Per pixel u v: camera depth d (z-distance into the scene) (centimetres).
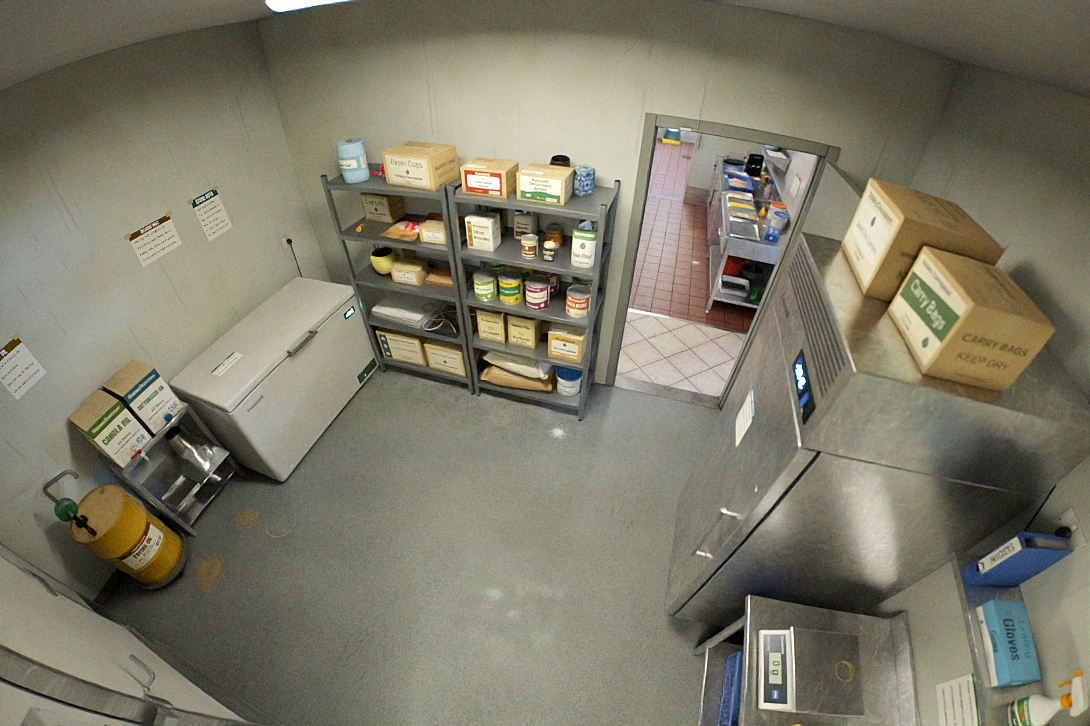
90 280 168.7
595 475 289.0
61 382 161.1
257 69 231.3
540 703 186.5
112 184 167.4
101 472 188.9
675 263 516.8
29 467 145.4
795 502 115.4
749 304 417.5
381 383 345.8
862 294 104.6
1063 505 79.7
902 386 79.7
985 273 78.3
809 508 115.6
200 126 207.8
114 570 197.3
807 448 100.7
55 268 148.4
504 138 238.9
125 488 205.4
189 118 199.0
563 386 314.8
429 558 240.4
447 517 261.0
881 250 97.8
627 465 295.9
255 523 246.1
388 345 333.3
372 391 338.6
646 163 226.0
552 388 327.4
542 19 189.8
